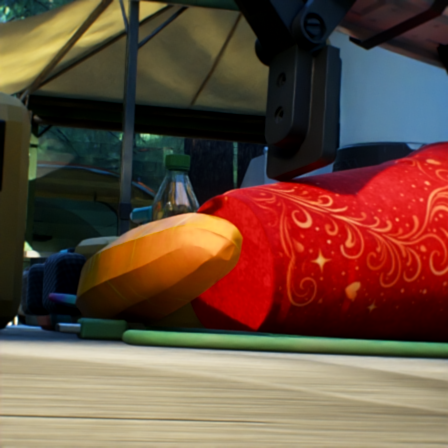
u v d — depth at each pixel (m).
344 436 0.270
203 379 0.262
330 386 0.269
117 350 0.260
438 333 0.465
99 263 0.410
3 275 0.465
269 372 0.266
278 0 0.433
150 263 0.352
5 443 0.250
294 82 0.431
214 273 0.333
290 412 0.267
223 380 0.263
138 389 0.258
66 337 0.467
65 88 7.477
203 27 6.938
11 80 6.496
